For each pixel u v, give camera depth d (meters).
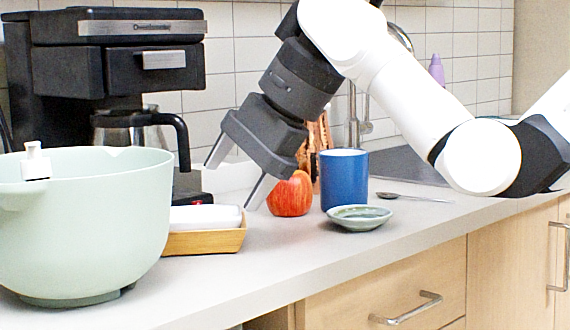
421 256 1.123
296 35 0.928
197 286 0.848
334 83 0.899
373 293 1.041
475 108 2.389
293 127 0.913
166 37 1.071
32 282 0.751
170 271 0.906
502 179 0.725
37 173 0.825
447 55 2.235
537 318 1.453
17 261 0.741
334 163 1.152
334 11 0.845
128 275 0.786
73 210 0.726
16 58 1.142
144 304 0.794
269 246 1.004
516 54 2.538
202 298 0.808
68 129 1.165
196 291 0.831
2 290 0.851
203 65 1.130
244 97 1.644
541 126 0.714
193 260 0.949
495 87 2.471
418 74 0.829
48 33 1.061
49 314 0.772
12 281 0.760
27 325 0.743
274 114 0.912
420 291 1.128
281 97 0.894
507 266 1.336
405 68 0.831
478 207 1.200
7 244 0.739
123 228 0.757
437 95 0.812
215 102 1.583
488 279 1.288
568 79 0.715
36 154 0.833
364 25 0.825
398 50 0.837
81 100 1.176
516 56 2.539
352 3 0.839
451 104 0.807
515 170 0.721
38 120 1.131
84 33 0.991
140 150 0.918
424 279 1.136
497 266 1.308
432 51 2.174
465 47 2.307
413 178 1.941
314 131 1.315
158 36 1.061
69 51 1.026
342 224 1.063
